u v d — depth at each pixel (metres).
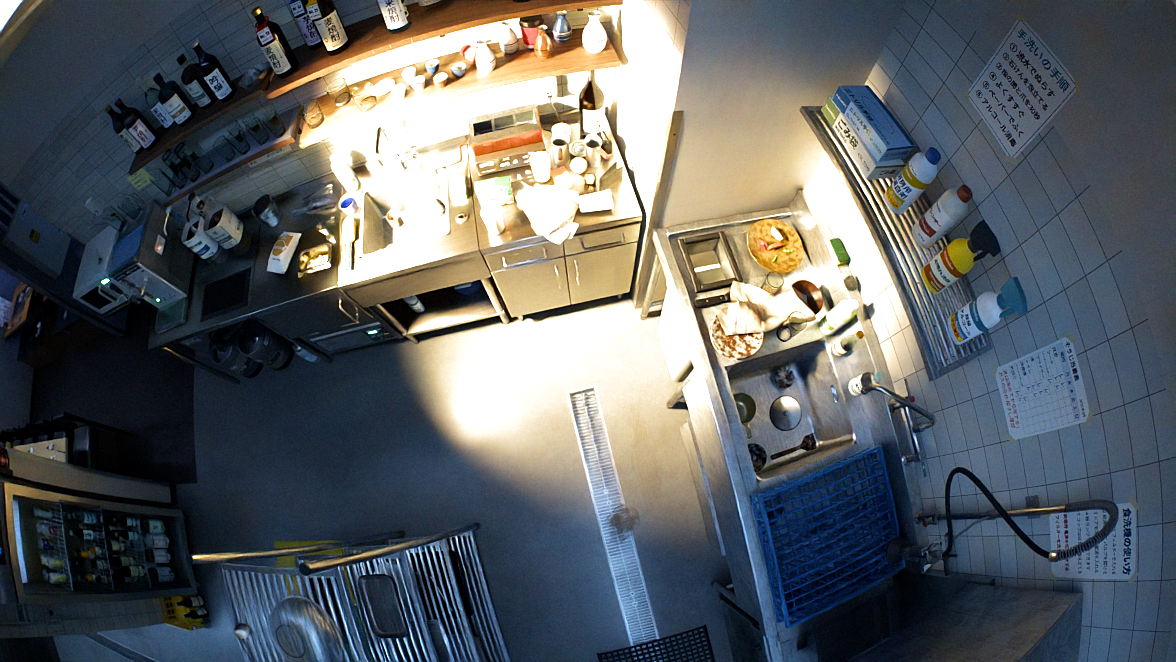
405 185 1.847
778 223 1.707
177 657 1.469
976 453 0.916
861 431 1.424
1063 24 0.346
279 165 1.625
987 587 0.731
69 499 0.918
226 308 1.591
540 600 1.938
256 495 2.068
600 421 2.316
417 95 1.343
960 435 0.991
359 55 1.070
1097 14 0.248
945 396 1.060
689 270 1.634
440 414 2.290
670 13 0.932
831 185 1.480
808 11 0.836
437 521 2.082
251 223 1.764
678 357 2.062
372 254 1.677
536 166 1.670
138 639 1.428
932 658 0.591
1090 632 0.316
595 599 1.941
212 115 1.043
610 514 2.107
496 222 1.610
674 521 2.087
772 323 1.529
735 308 1.555
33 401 2.090
